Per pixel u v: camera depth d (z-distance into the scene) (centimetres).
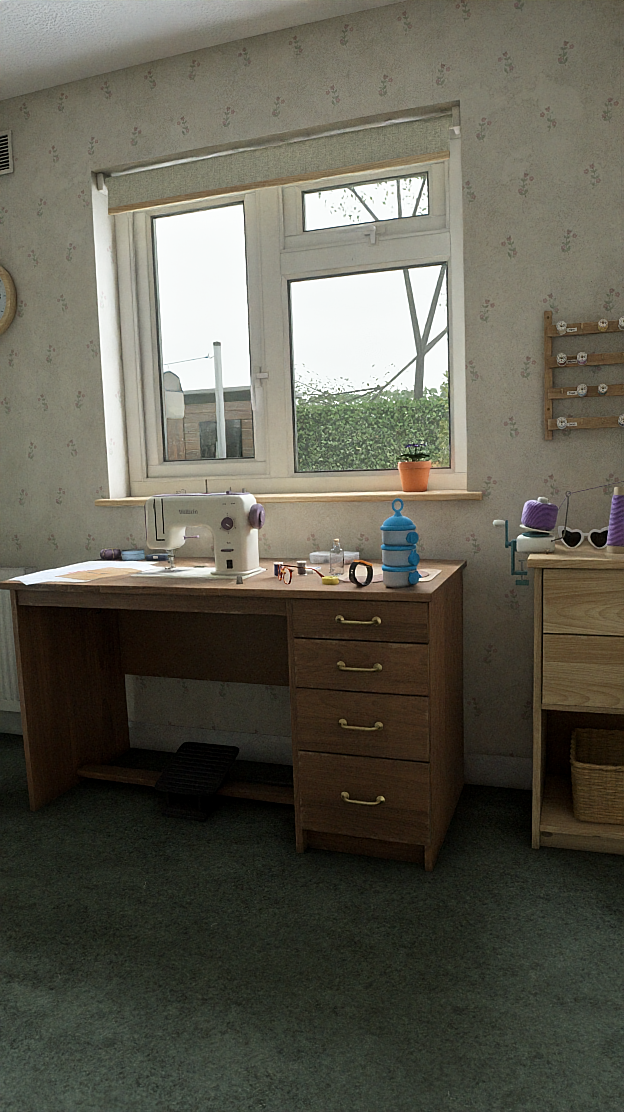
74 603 225.6
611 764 227.3
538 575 197.2
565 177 217.6
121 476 290.6
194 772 239.4
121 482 290.6
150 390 289.7
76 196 272.0
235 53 245.4
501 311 228.7
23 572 289.3
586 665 195.1
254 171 252.6
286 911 182.5
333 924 176.6
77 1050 139.2
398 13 226.7
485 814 228.2
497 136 222.3
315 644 198.6
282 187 262.1
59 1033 143.7
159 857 210.1
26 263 282.8
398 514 193.9
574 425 222.9
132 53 249.9
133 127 261.0
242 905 185.7
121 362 289.5
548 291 223.5
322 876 197.6
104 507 285.2
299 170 247.4
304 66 238.5
